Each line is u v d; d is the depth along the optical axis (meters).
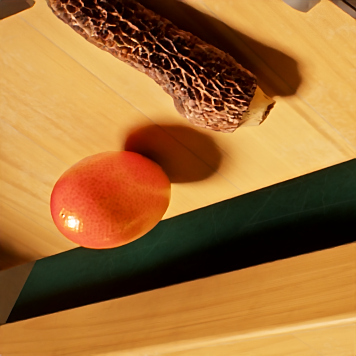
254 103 0.162
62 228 0.183
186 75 0.157
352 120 0.177
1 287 1.796
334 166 0.369
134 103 0.189
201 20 0.160
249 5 0.154
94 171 0.183
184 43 0.156
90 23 0.152
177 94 0.160
